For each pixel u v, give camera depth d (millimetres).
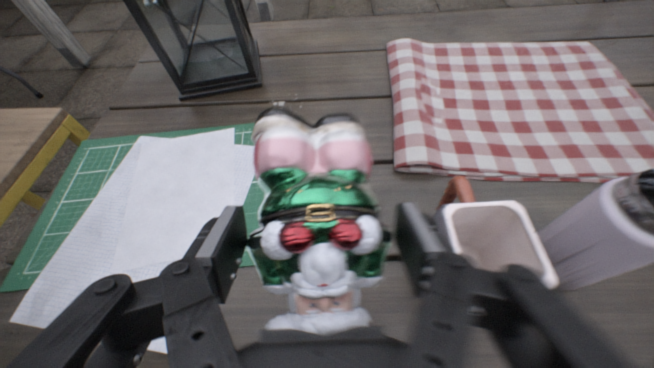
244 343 290
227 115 486
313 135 144
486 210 252
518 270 85
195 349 59
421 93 462
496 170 386
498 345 88
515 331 87
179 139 453
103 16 2347
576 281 276
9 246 1195
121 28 2214
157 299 83
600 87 468
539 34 573
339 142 130
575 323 71
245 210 374
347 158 128
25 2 1543
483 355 273
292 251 107
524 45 548
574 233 251
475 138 421
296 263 113
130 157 438
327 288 110
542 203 361
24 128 482
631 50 527
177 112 498
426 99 459
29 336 305
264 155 123
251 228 359
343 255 112
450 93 481
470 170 388
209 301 70
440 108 460
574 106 448
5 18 2425
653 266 311
